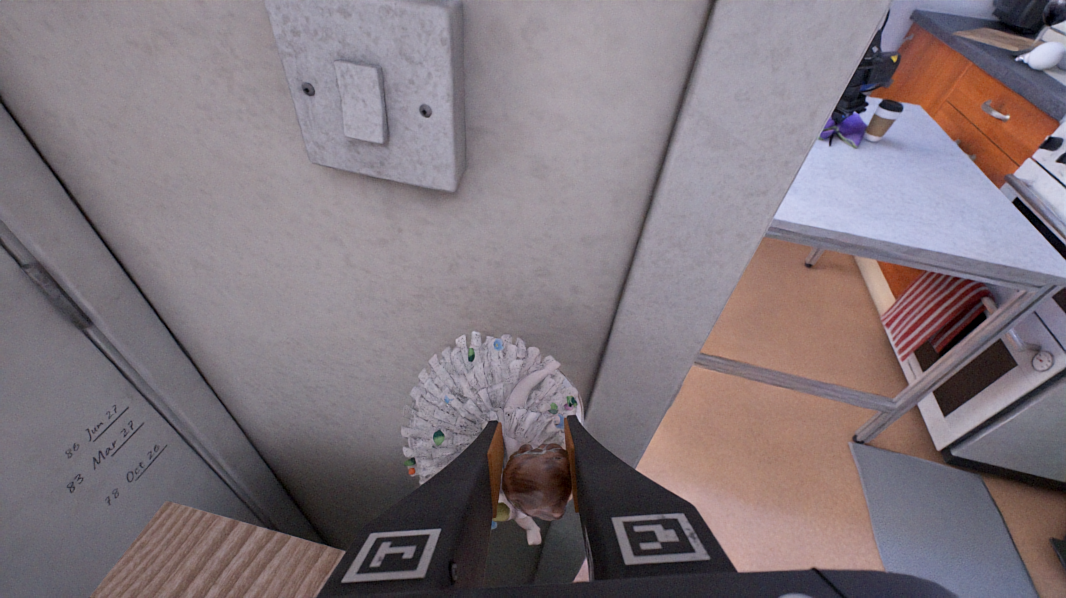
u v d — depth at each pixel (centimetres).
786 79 18.1
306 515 84.5
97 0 24.3
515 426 16.6
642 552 7.2
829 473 141.8
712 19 17.5
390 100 21.6
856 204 110.5
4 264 33.9
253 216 32.9
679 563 6.9
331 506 76.9
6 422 36.3
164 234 36.7
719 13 17.2
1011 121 144.8
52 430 39.8
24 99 30.3
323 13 19.6
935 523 132.8
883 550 126.2
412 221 29.7
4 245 33.9
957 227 106.8
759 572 5.6
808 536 127.8
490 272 31.1
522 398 18.4
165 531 34.5
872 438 146.2
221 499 63.1
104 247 39.0
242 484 64.5
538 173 25.2
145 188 33.5
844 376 170.1
